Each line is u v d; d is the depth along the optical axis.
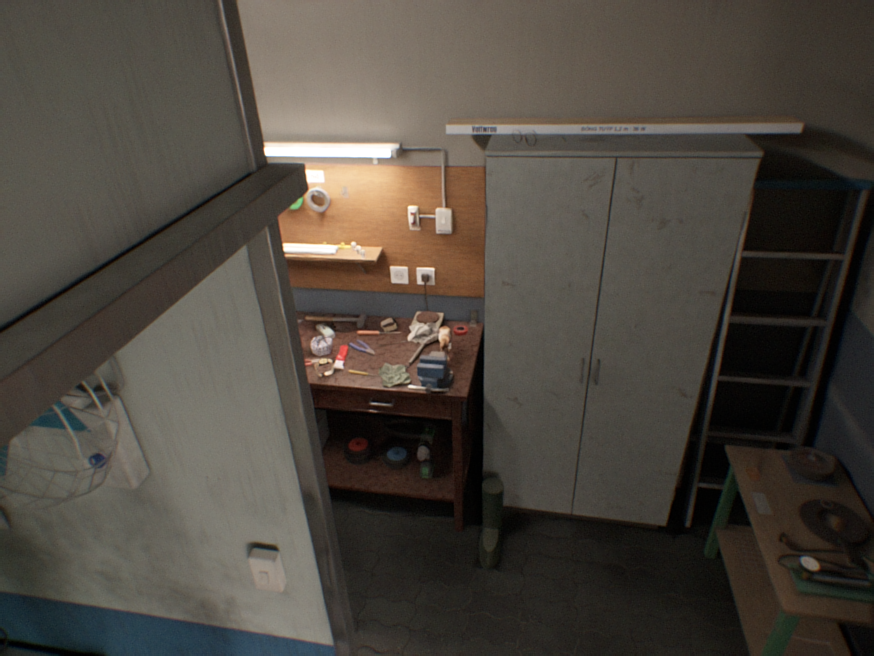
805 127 2.154
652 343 2.222
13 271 0.443
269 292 0.877
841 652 2.076
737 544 2.468
